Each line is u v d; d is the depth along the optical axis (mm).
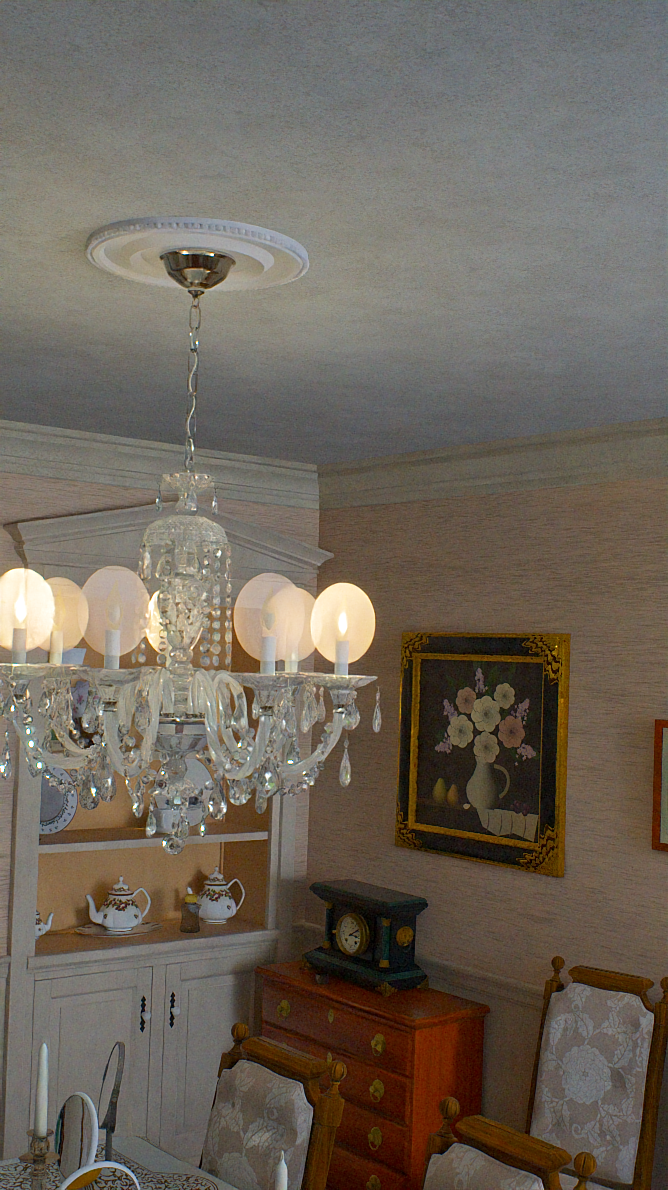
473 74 1622
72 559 4422
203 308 2782
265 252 2336
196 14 1492
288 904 4960
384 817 4735
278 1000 4591
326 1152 2768
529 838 4191
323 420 4052
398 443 4432
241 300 2709
